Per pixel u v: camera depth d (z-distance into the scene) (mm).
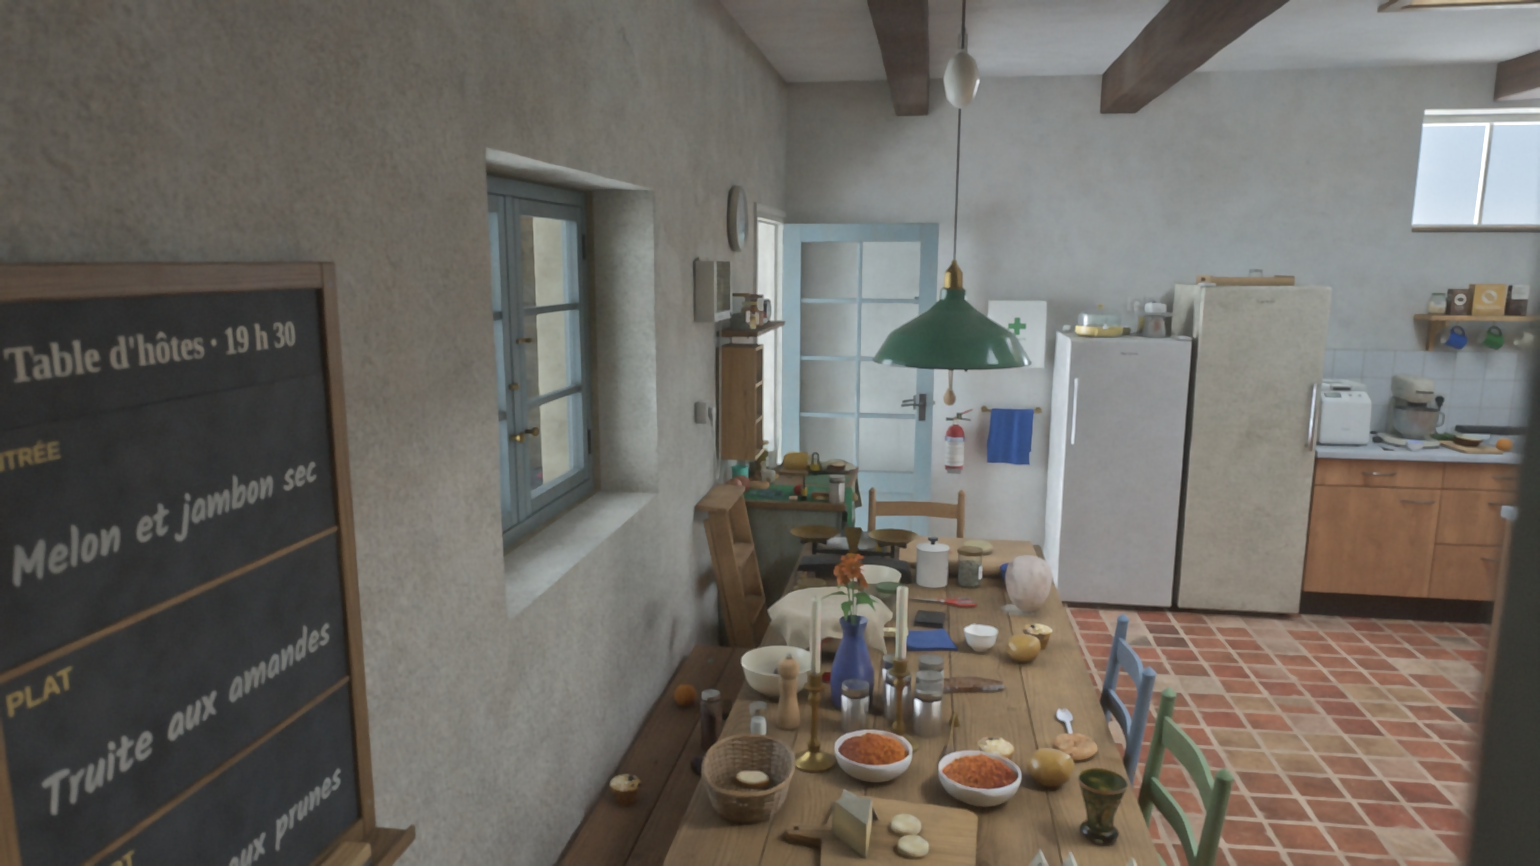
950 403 2487
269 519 1301
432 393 1782
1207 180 5573
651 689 3303
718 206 4100
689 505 3760
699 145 3724
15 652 941
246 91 1275
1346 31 4523
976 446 6040
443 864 1874
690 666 3530
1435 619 5260
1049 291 5814
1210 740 3958
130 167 1093
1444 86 5305
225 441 1215
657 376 3259
